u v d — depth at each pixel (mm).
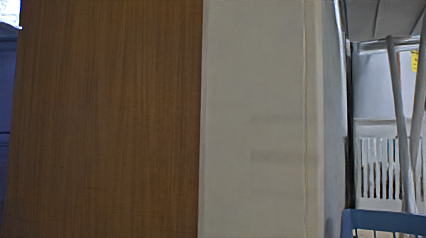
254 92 339
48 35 638
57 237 572
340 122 1133
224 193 346
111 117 528
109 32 549
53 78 615
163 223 460
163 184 466
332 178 693
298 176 310
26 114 651
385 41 1234
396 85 987
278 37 332
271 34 336
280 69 328
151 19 505
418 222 593
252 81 341
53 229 579
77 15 597
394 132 1389
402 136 874
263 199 324
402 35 1156
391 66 1044
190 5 471
